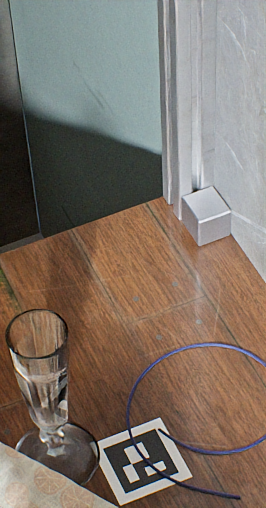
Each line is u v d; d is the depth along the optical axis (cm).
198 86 110.5
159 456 103.1
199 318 113.2
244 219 115.5
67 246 120.0
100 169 171.5
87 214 188.1
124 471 102.3
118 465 102.7
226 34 103.8
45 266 118.3
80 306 114.7
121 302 114.9
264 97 100.9
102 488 101.2
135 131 149.6
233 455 102.9
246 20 98.8
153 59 133.9
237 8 99.6
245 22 99.1
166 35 106.9
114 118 156.1
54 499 99.4
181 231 120.8
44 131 196.0
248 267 117.3
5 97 201.3
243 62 102.5
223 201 118.4
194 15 104.5
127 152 156.0
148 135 145.2
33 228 226.4
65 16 161.0
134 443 103.8
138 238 120.4
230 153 113.0
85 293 115.8
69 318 113.8
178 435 104.6
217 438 104.2
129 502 100.2
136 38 136.8
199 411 106.2
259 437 104.1
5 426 105.8
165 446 103.8
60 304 115.0
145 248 119.4
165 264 117.9
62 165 192.4
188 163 116.2
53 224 214.6
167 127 115.3
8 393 108.2
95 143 169.1
